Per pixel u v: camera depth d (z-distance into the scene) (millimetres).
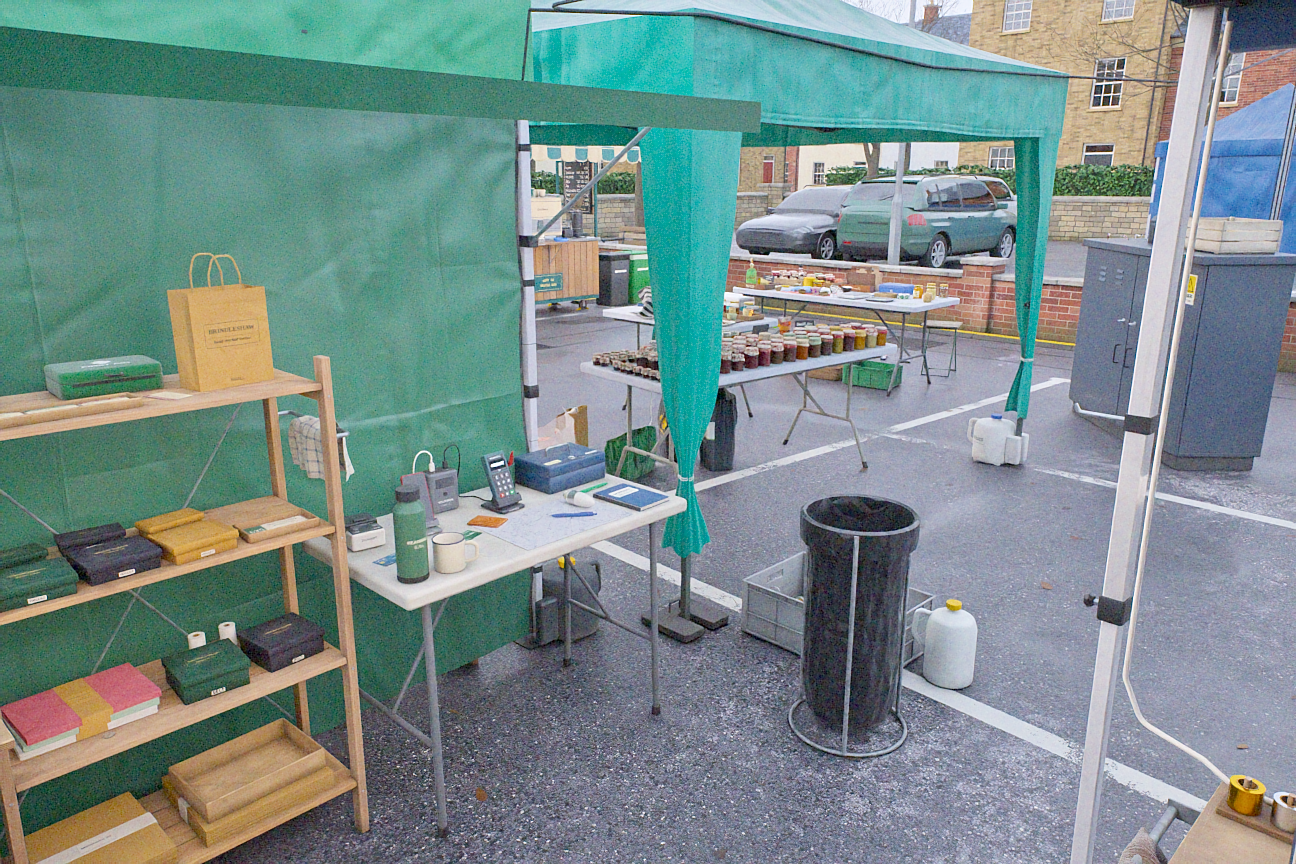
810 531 2814
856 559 2727
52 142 2188
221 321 2151
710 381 3528
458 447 3135
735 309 6664
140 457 2431
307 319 2673
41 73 1334
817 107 3692
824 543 2775
